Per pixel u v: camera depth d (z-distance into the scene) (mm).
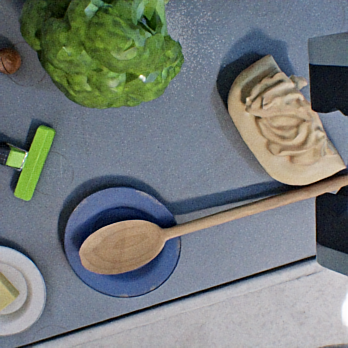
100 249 621
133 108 619
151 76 504
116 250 621
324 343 659
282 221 631
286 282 648
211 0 592
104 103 525
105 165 633
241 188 627
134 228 620
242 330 663
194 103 613
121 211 636
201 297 655
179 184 631
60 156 635
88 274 644
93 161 633
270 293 652
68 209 645
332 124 607
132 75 500
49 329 675
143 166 630
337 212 129
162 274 638
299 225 631
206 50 602
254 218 633
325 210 131
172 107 616
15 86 623
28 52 615
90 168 635
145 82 503
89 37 468
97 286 646
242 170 623
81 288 663
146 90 510
